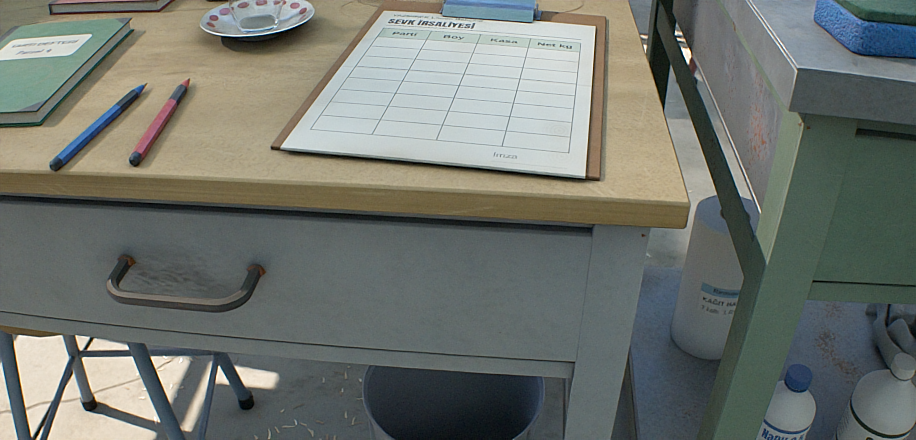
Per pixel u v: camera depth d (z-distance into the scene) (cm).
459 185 51.4
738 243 63.7
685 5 92.9
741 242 62.8
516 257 56.0
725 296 109.0
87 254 59.6
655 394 110.8
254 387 138.2
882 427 86.5
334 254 57.3
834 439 95.6
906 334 112.7
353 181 51.7
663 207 50.2
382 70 65.0
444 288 58.2
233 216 56.2
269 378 140.2
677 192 51.0
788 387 91.0
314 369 142.4
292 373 141.4
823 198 50.9
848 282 55.4
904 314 115.2
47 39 71.4
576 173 51.7
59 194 54.0
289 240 57.0
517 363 62.4
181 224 57.0
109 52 70.8
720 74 75.4
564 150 54.2
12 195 57.5
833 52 46.2
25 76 63.9
